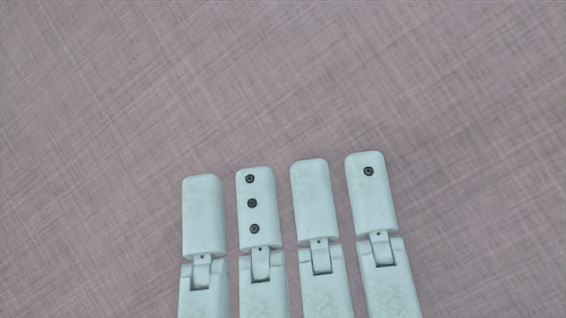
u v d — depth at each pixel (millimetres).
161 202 287
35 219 320
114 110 289
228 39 261
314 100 251
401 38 233
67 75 296
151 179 287
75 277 316
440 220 239
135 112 285
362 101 243
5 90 313
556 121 217
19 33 303
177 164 281
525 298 232
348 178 149
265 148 262
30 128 311
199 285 140
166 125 279
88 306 316
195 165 277
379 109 241
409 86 235
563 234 223
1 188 325
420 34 230
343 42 242
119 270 304
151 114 282
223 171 272
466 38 224
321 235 140
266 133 261
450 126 232
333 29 243
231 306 282
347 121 247
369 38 238
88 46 289
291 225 264
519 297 232
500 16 219
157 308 299
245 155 267
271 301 131
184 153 278
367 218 140
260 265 139
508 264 232
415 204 242
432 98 232
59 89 299
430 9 227
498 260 233
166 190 285
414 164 239
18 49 305
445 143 233
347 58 242
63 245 315
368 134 244
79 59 292
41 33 298
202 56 267
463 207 235
